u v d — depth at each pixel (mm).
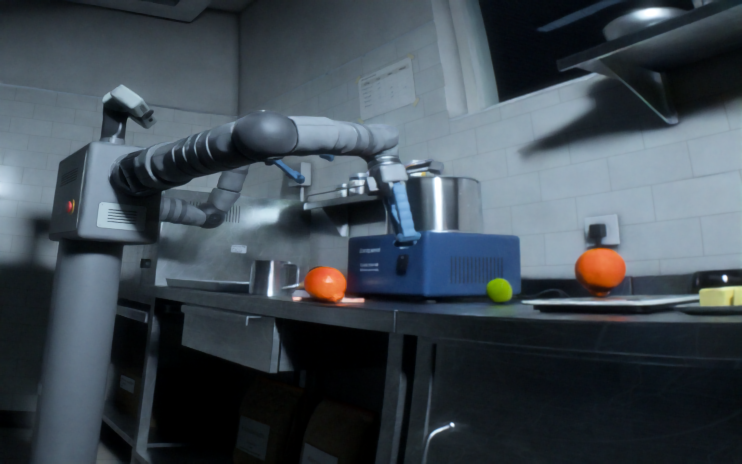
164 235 2051
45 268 2634
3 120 2843
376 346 1171
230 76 3239
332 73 2350
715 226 833
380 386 1612
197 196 2133
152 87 3100
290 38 2762
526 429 555
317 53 2502
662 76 1004
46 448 1139
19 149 2810
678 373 412
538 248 1245
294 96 2612
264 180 2710
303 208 2216
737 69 842
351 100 2186
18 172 2768
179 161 1047
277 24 2918
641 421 426
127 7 3128
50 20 3105
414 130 1808
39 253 2653
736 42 819
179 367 2596
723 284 661
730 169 829
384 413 793
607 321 489
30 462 1157
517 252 1135
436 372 733
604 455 446
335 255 2054
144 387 1757
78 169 1358
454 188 1192
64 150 2860
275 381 1624
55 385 1198
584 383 511
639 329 450
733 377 357
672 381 415
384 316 835
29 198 2736
